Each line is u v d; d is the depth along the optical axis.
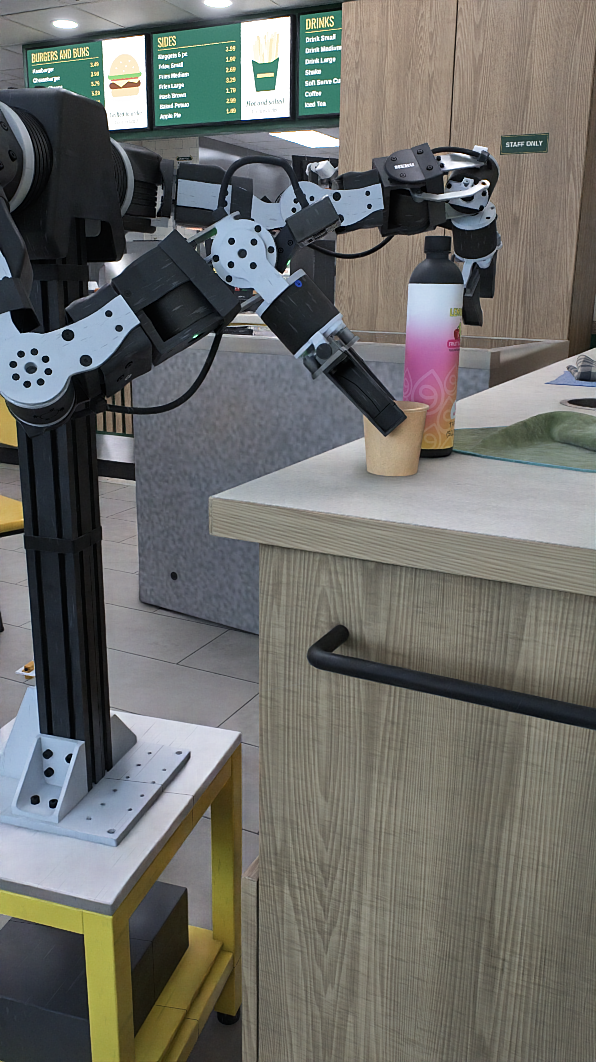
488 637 0.641
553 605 0.614
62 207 0.830
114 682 2.413
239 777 1.213
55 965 1.085
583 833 0.645
